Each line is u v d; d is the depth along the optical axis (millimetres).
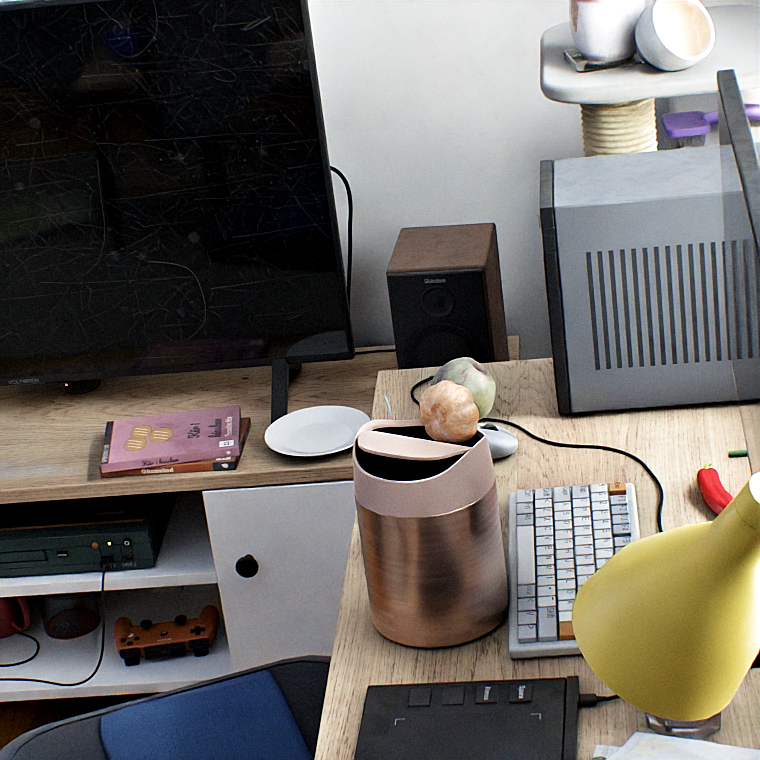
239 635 3010
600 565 2040
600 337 2322
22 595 3041
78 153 2925
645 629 1310
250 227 2955
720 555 1293
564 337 2327
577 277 2292
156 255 2983
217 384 3163
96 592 3317
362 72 3072
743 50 2551
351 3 3028
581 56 2604
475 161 3120
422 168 3130
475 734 1831
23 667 3158
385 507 1921
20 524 3064
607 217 2260
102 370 3068
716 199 2243
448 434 1956
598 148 2580
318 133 2888
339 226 3179
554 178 2337
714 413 2343
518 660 1944
